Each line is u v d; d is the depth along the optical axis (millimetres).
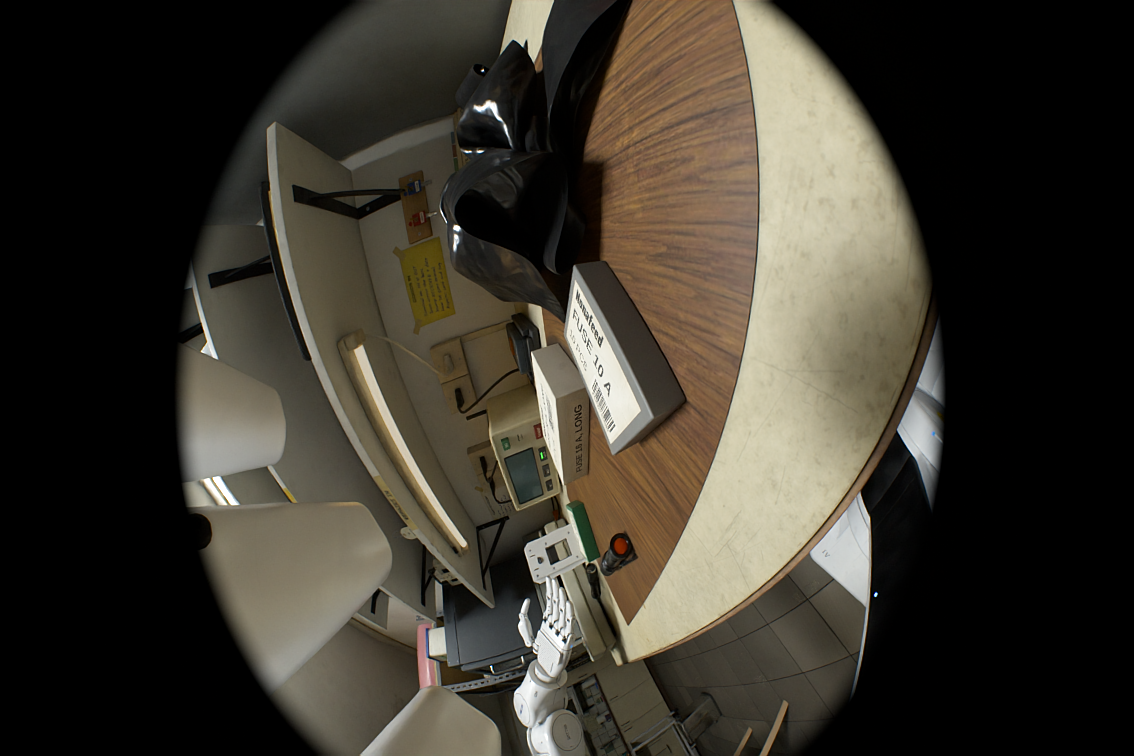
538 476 467
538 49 92
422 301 460
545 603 694
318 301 202
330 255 227
